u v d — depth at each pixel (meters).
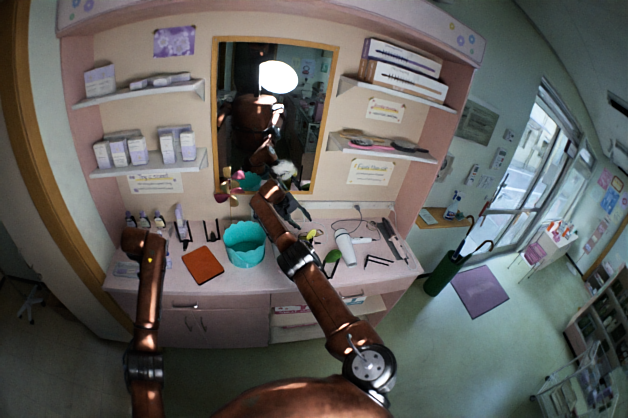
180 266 0.929
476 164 1.284
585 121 1.155
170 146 0.745
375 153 0.888
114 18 0.360
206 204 1.117
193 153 0.795
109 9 0.310
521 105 1.015
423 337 1.639
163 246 0.559
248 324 1.138
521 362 1.328
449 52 0.595
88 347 1.079
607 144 1.206
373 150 0.890
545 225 1.949
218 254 1.020
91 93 0.526
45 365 0.764
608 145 1.193
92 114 0.625
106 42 0.501
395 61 0.744
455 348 1.545
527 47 0.717
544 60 0.757
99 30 0.431
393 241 1.214
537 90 0.930
